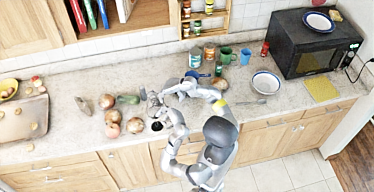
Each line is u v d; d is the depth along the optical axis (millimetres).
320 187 2176
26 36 1192
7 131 1516
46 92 1717
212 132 1063
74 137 1510
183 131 1224
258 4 1721
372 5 1502
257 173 2289
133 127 1482
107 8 1457
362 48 1669
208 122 1093
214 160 1174
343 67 1729
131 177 1960
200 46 1898
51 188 1870
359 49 1699
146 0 1490
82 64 1802
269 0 1711
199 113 1590
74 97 1532
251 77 1748
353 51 1619
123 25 1358
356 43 1561
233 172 2304
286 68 1673
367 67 1649
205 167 1165
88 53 1757
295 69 1641
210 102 1344
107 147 1492
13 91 1704
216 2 1652
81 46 1701
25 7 1081
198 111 1599
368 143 2402
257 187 2212
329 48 1547
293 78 1711
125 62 1859
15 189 1778
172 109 1293
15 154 1444
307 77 1737
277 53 1750
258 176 2272
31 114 1589
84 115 1601
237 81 1730
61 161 1579
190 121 1559
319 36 1561
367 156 2321
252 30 1881
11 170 1558
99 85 1740
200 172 1145
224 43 1920
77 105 1581
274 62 1825
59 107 1641
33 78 1712
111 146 1492
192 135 1634
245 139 1830
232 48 1916
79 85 1745
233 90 1687
